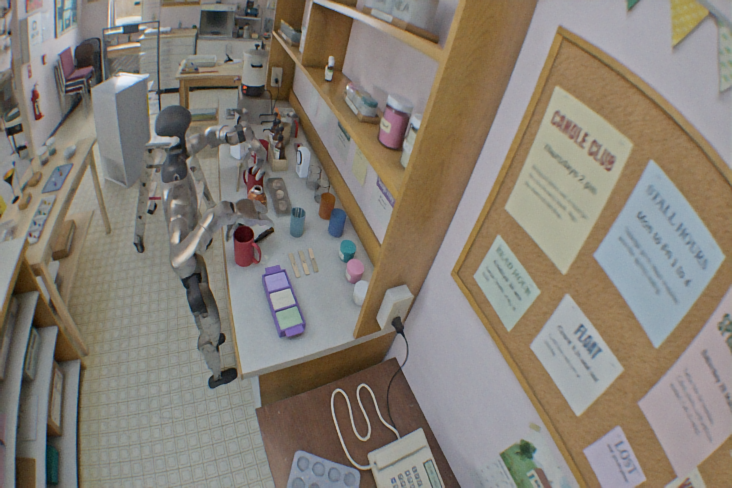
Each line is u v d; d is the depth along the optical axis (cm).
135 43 302.7
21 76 102.8
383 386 102.1
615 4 32.0
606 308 42.8
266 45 416.5
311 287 100.7
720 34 13.9
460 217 77.7
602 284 43.4
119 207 191.1
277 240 109.9
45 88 161.8
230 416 136.1
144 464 96.4
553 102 48.4
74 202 168.1
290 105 206.9
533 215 56.5
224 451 122.5
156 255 180.5
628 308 38.5
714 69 17.6
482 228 69.7
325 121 152.8
